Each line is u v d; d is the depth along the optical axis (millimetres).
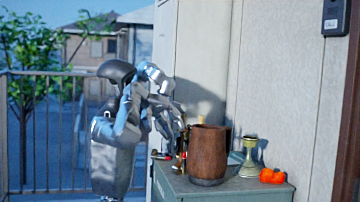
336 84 945
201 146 1066
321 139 1003
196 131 1069
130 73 1218
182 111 1323
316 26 1036
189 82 1671
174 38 1628
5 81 2851
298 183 1109
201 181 1078
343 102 896
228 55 1700
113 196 1256
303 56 1099
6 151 2925
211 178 1073
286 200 1114
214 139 1064
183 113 1233
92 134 1131
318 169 1012
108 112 1209
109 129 1028
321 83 1020
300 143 1105
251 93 1456
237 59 1603
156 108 1158
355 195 890
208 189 1061
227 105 1708
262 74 1365
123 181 1246
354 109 871
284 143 1198
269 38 1316
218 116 1729
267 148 1313
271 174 1130
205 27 1654
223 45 1687
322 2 1008
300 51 1116
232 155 1421
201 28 1650
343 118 895
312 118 1048
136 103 1065
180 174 1181
